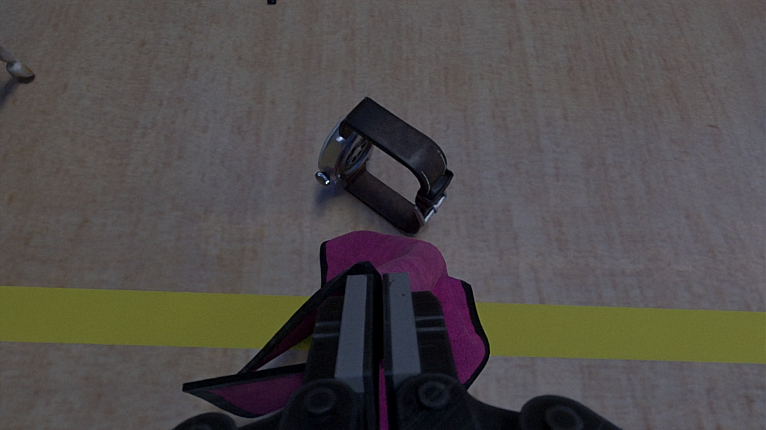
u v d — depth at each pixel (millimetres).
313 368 83
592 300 244
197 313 230
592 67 310
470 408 65
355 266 116
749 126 298
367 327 87
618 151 284
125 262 239
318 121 281
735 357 236
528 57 311
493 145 281
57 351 219
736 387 230
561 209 265
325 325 95
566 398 66
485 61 307
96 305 229
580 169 277
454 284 236
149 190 256
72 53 291
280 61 298
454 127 284
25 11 303
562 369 229
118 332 224
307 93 289
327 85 292
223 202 255
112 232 245
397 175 268
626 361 232
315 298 125
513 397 223
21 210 247
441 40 313
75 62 288
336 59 301
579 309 242
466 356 218
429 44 311
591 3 335
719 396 228
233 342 225
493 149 279
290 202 258
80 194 253
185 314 230
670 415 223
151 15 307
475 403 72
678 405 225
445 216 259
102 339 223
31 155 260
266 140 273
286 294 237
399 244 214
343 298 104
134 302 230
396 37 311
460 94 295
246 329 228
